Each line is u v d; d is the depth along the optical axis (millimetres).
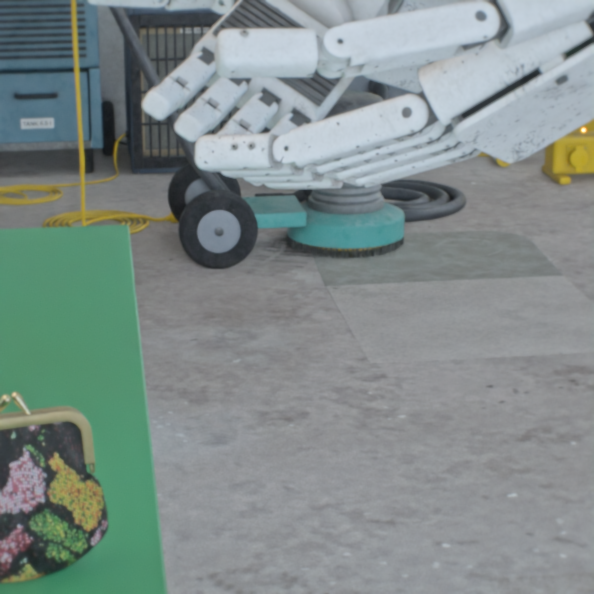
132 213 4953
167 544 2809
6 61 5353
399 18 520
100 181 5377
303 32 515
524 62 567
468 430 3296
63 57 5370
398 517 2906
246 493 3009
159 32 5418
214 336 3869
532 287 4226
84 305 1269
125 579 830
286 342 3824
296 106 957
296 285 4260
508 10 525
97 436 1013
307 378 3591
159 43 5435
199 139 614
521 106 579
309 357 3723
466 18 524
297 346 3796
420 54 524
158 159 5471
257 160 605
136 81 5395
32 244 1440
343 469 3112
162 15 5350
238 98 942
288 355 3737
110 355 1157
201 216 4353
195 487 3036
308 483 3051
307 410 3407
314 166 607
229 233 4375
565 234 4725
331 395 3490
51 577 833
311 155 597
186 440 3255
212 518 2907
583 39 562
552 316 3995
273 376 3605
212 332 3898
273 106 948
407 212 4849
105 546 866
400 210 4633
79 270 1361
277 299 4145
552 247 4593
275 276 4339
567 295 4158
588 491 3008
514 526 2868
